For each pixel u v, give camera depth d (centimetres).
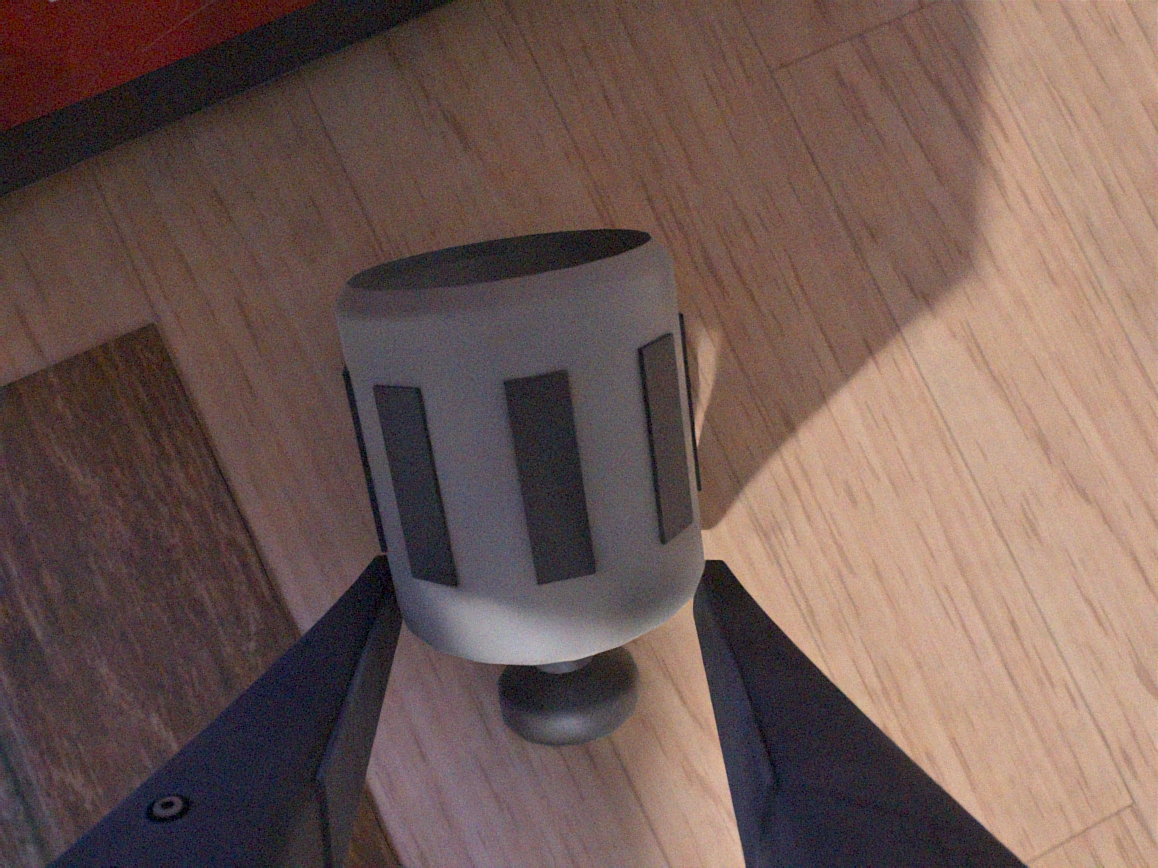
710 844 17.8
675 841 17.8
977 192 19.7
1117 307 19.7
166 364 17.8
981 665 18.6
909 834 10.0
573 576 13.1
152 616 17.3
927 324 19.3
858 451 18.9
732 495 18.6
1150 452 19.4
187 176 18.3
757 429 18.7
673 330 13.8
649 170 19.1
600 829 17.7
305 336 18.2
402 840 17.3
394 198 18.6
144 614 17.3
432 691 17.7
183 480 17.6
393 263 15.6
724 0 19.6
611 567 13.3
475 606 13.5
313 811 10.7
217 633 17.3
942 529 18.9
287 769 10.8
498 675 17.8
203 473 17.6
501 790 17.6
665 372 13.4
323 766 11.1
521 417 12.4
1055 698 18.7
